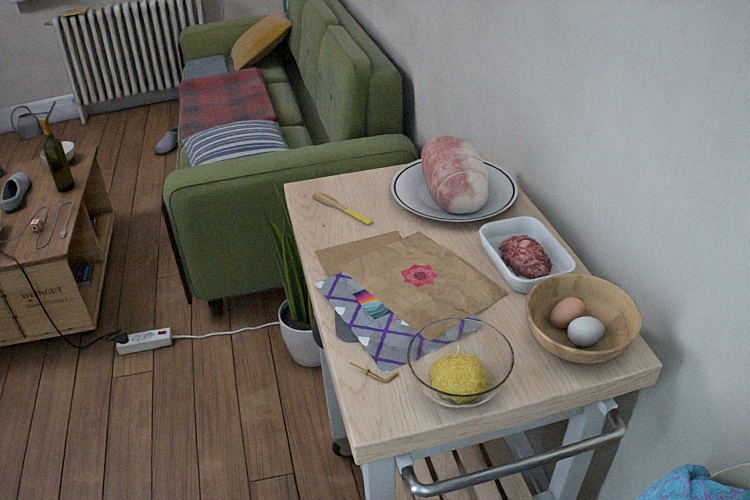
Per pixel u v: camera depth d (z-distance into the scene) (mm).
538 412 811
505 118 1368
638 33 832
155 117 3771
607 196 1013
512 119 1332
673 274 867
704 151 750
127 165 3265
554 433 1402
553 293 915
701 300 810
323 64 2255
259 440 1810
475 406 794
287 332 1950
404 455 819
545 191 1244
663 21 771
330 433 1826
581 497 1300
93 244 2340
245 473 1716
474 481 786
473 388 788
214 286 2108
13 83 3639
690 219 806
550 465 1453
